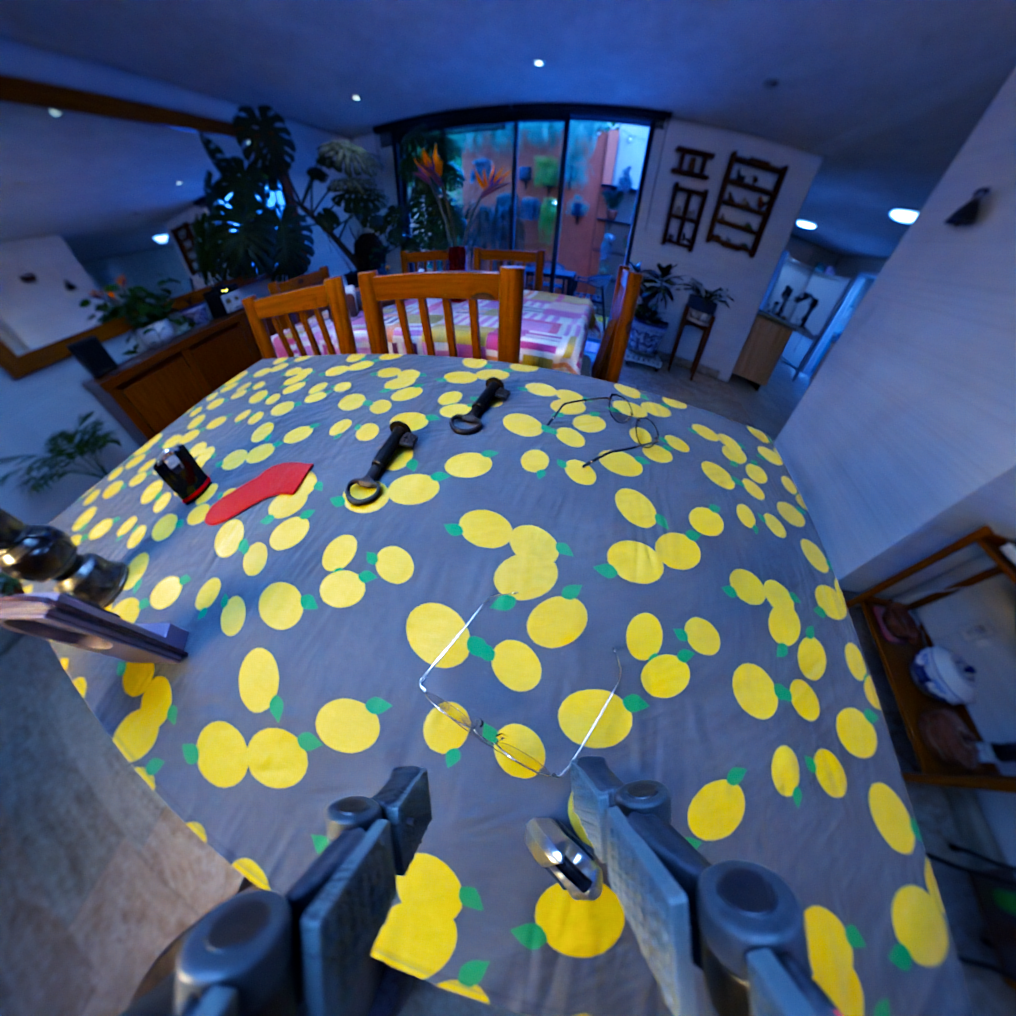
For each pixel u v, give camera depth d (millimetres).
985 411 428
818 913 92
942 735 418
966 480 482
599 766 81
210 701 194
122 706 165
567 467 433
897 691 588
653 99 1049
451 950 101
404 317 732
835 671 225
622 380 2425
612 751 206
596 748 209
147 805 458
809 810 142
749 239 1667
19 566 140
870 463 887
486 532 357
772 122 914
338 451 445
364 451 445
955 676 470
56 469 733
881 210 1250
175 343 1037
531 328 985
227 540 324
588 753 206
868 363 885
